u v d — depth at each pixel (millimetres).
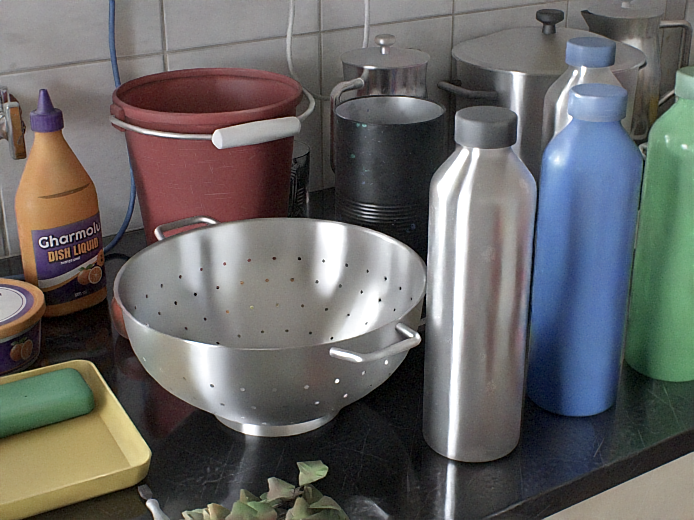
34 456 800
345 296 937
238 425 836
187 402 793
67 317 1020
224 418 845
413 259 869
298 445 818
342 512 710
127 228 1220
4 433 819
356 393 777
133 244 1186
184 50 1183
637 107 1435
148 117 991
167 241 900
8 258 1152
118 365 934
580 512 829
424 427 815
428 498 755
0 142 1107
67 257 999
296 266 953
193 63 1194
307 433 833
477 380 764
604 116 767
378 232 913
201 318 922
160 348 755
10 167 1121
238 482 774
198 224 1040
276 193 1065
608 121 769
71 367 897
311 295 949
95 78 1139
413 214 951
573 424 843
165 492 763
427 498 755
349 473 784
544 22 1270
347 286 938
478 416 776
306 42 1264
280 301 949
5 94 1054
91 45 1124
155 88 1124
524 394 886
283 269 954
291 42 1224
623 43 1333
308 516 691
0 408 827
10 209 1137
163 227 929
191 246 920
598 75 927
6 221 1139
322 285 948
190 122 981
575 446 815
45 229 978
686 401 875
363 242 923
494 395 771
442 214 729
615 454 805
